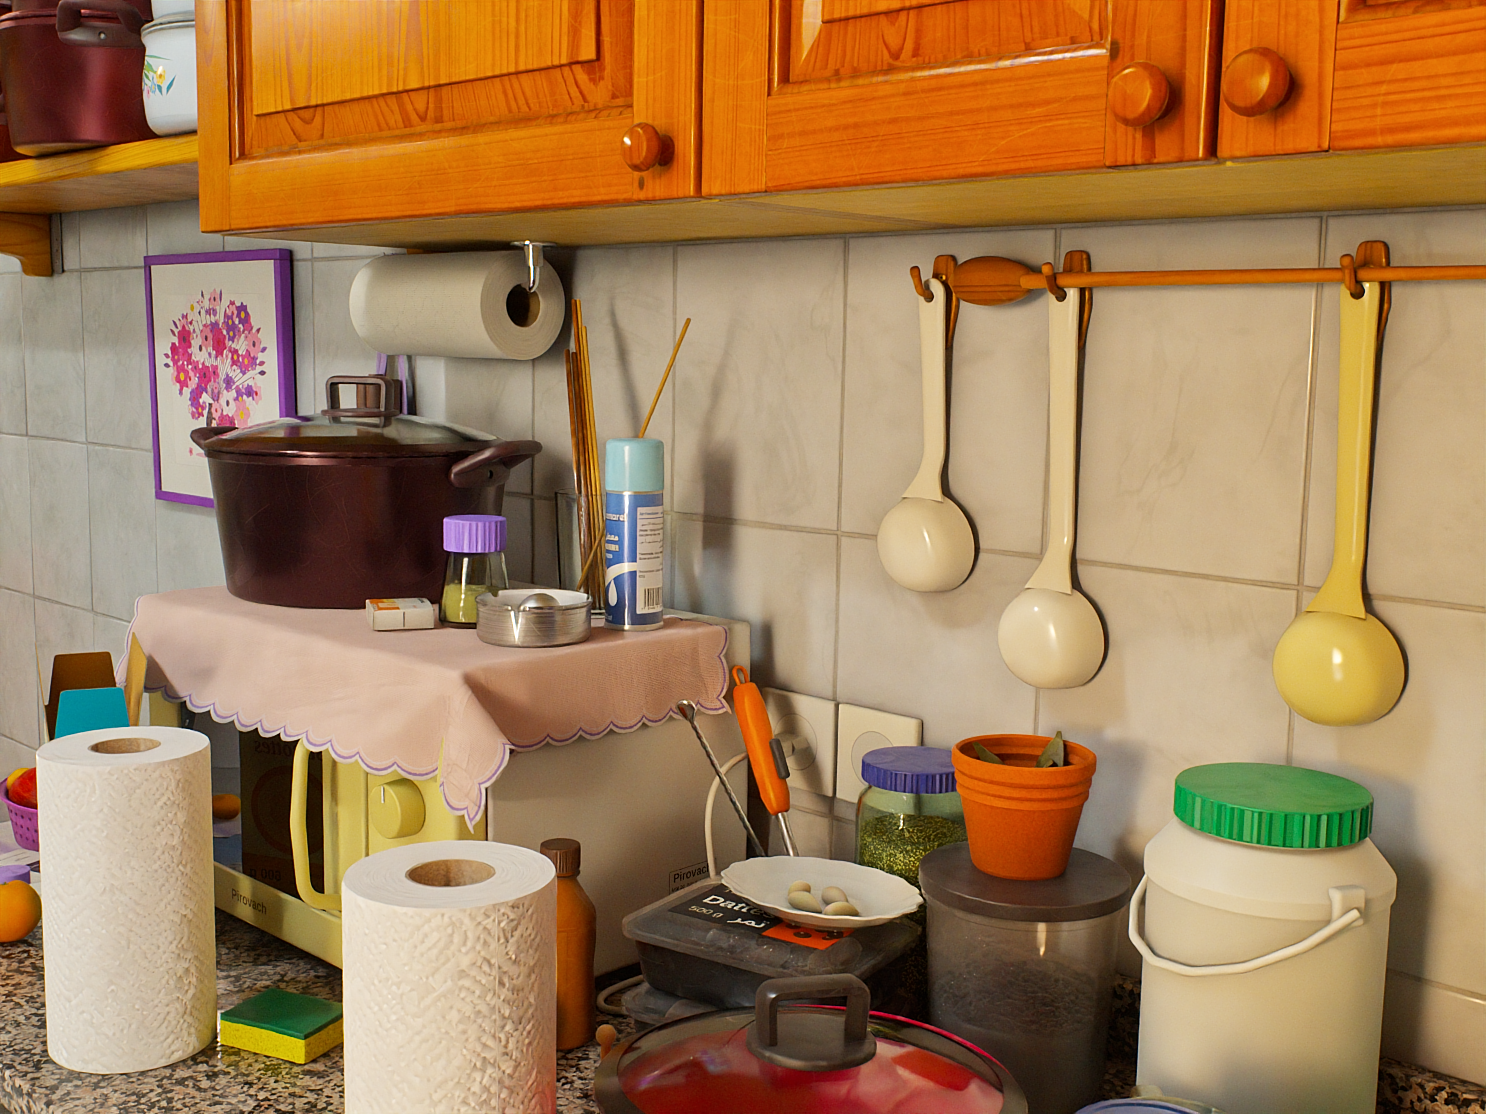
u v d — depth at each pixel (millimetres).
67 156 1790
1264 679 1102
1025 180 887
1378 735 1051
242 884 1386
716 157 1015
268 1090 1110
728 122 1006
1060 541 1191
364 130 1294
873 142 929
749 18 987
